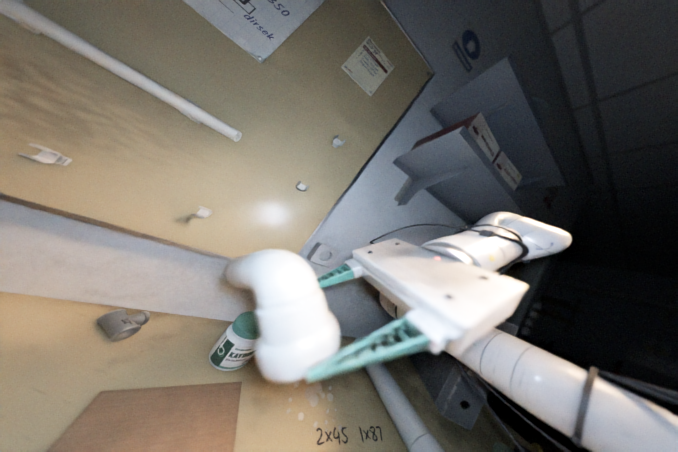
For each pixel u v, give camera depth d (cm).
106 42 24.1
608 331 237.9
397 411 29.5
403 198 53.8
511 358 19.9
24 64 21.6
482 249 16.8
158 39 26.2
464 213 67.7
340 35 37.6
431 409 37.6
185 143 29.1
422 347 10.4
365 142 43.6
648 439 13.5
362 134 43.0
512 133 52.9
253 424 22.0
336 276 17.8
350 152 42.2
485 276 13.1
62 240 27.7
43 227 26.7
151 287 33.1
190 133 29.2
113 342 24.8
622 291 248.5
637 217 160.3
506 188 43.7
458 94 48.5
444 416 36.8
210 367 27.0
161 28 26.2
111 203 26.3
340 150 41.1
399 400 31.0
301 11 33.6
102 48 24.0
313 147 38.2
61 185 24.1
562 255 292.8
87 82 23.9
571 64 87.7
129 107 25.8
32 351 20.3
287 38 33.4
